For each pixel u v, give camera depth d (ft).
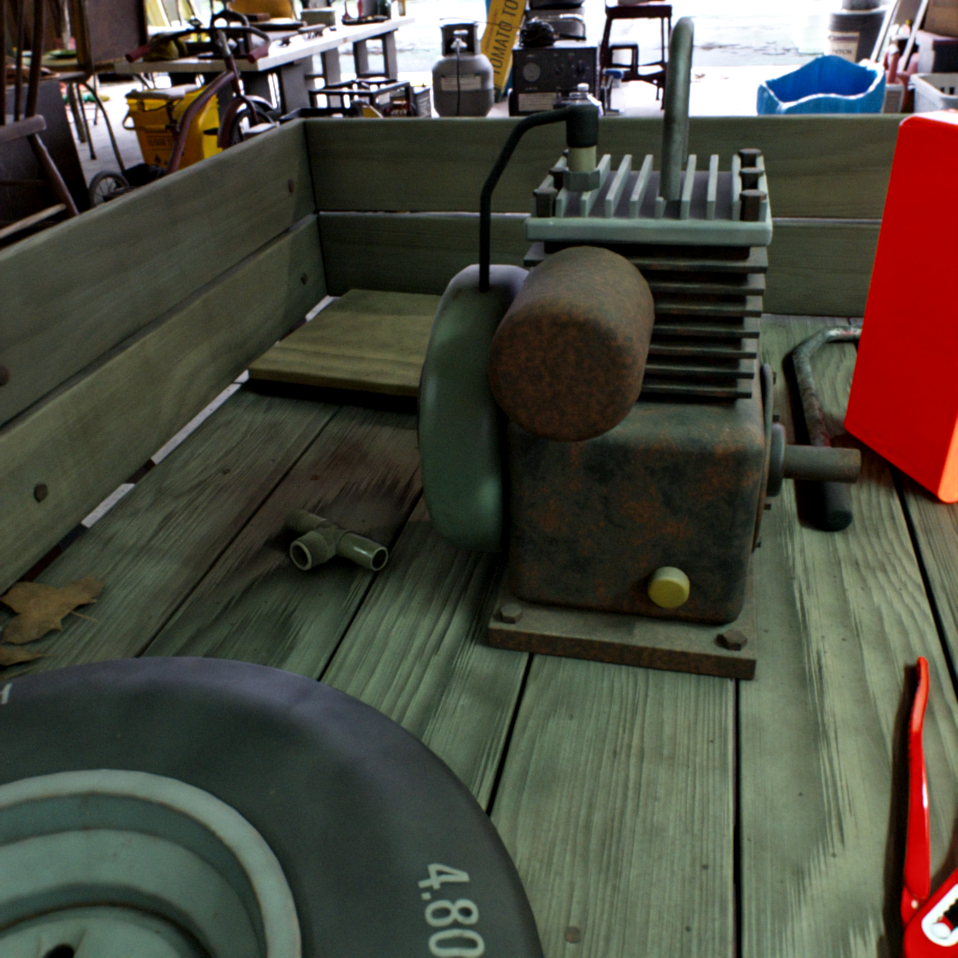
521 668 2.008
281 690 1.470
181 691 1.455
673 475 1.797
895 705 1.864
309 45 12.416
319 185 3.857
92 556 2.459
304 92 12.618
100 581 2.342
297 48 12.126
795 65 19.178
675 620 2.022
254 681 1.493
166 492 2.734
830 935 1.449
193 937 1.296
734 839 2.191
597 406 1.484
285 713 1.404
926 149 2.299
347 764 1.310
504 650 2.060
